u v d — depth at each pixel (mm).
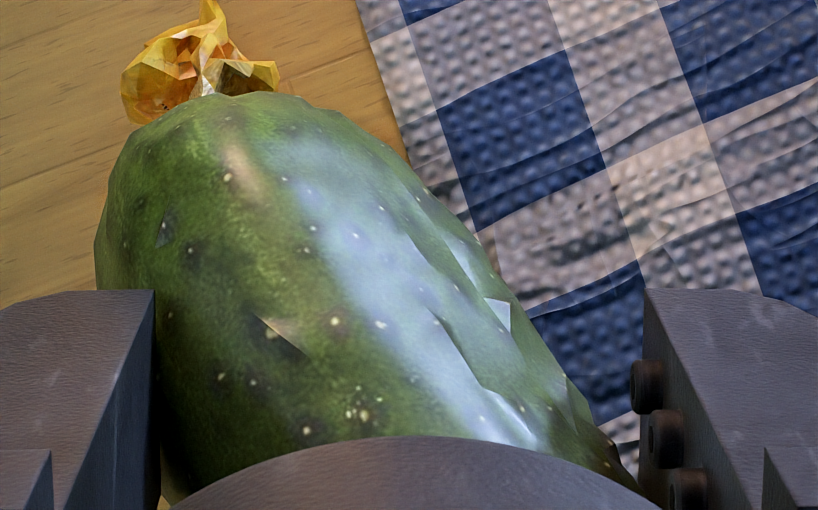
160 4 292
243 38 287
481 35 277
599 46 275
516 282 262
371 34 281
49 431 178
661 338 212
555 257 264
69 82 289
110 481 188
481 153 270
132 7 292
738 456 172
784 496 147
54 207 281
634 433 252
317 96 282
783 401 186
